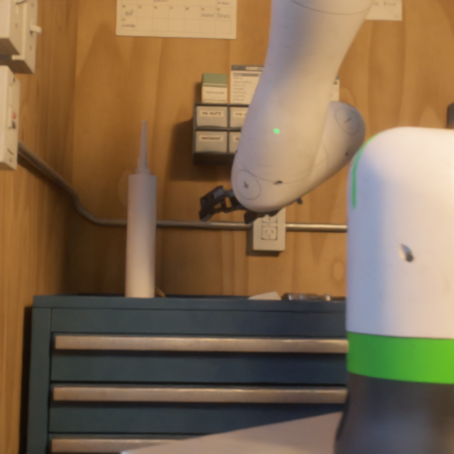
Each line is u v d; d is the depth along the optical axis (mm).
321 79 902
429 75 1821
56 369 1217
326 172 1062
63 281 1665
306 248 1773
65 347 1195
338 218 1783
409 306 534
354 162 590
